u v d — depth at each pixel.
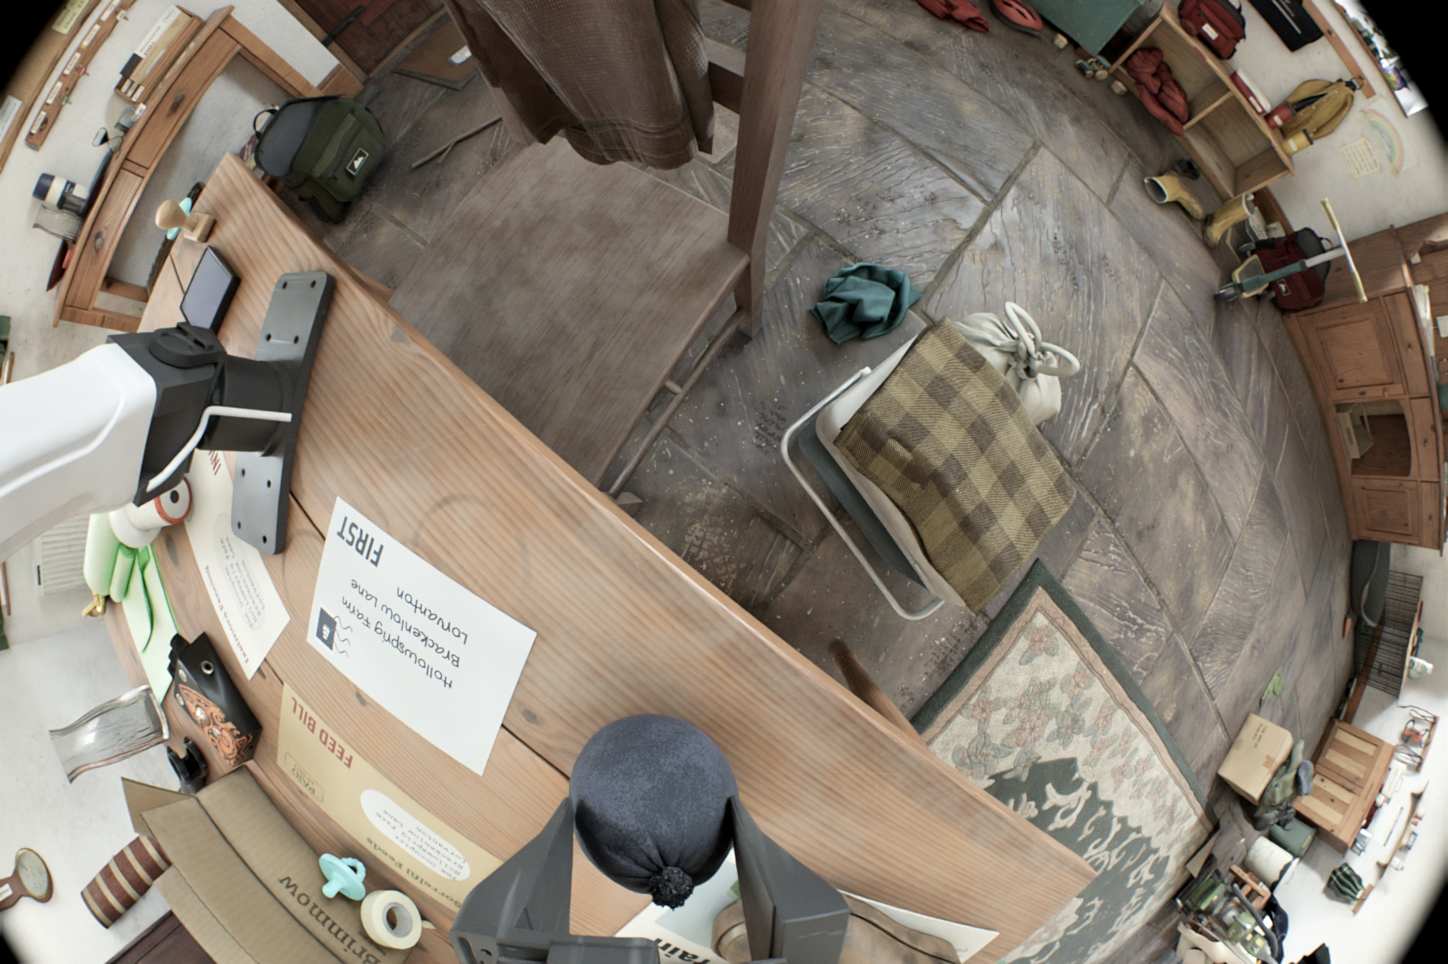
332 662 0.248
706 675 0.238
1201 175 0.824
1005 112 0.883
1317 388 0.797
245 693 0.258
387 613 0.242
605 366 0.522
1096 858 1.000
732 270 0.509
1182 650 0.959
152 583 0.258
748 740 0.240
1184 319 0.892
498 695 0.243
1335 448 0.804
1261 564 0.921
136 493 0.108
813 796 0.241
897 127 0.906
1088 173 0.880
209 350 0.145
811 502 0.978
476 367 0.528
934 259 0.932
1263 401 0.883
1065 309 0.921
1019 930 0.246
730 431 0.974
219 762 0.270
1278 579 0.917
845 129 0.914
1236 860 0.999
